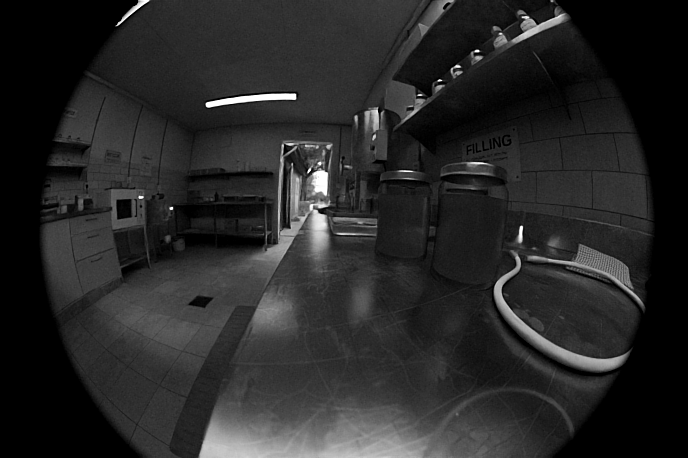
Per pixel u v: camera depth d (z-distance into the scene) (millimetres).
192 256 2167
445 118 625
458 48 441
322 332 82
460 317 90
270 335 75
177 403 297
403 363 61
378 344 74
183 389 389
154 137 1581
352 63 1450
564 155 226
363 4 643
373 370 58
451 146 743
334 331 83
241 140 2954
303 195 13816
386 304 112
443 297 118
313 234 356
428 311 101
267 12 635
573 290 80
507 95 330
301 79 1737
